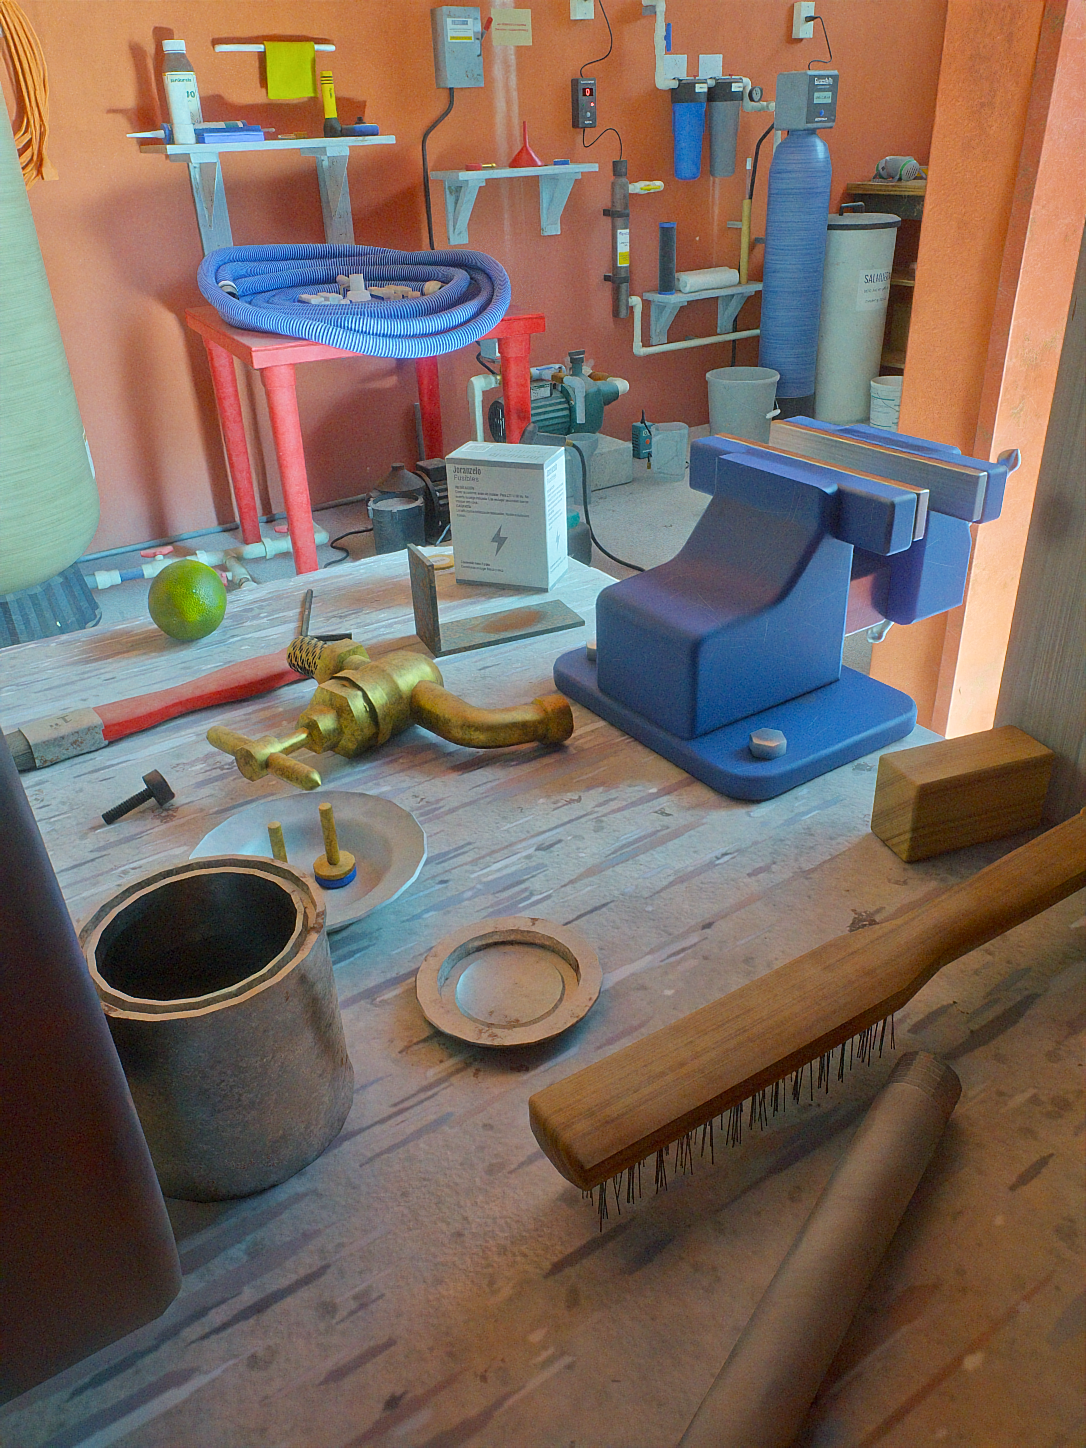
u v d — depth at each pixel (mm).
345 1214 322
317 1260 310
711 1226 315
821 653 559
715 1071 319
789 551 532
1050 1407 268
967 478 531
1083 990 393
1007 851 467
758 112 4154
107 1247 186
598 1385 276
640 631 535
